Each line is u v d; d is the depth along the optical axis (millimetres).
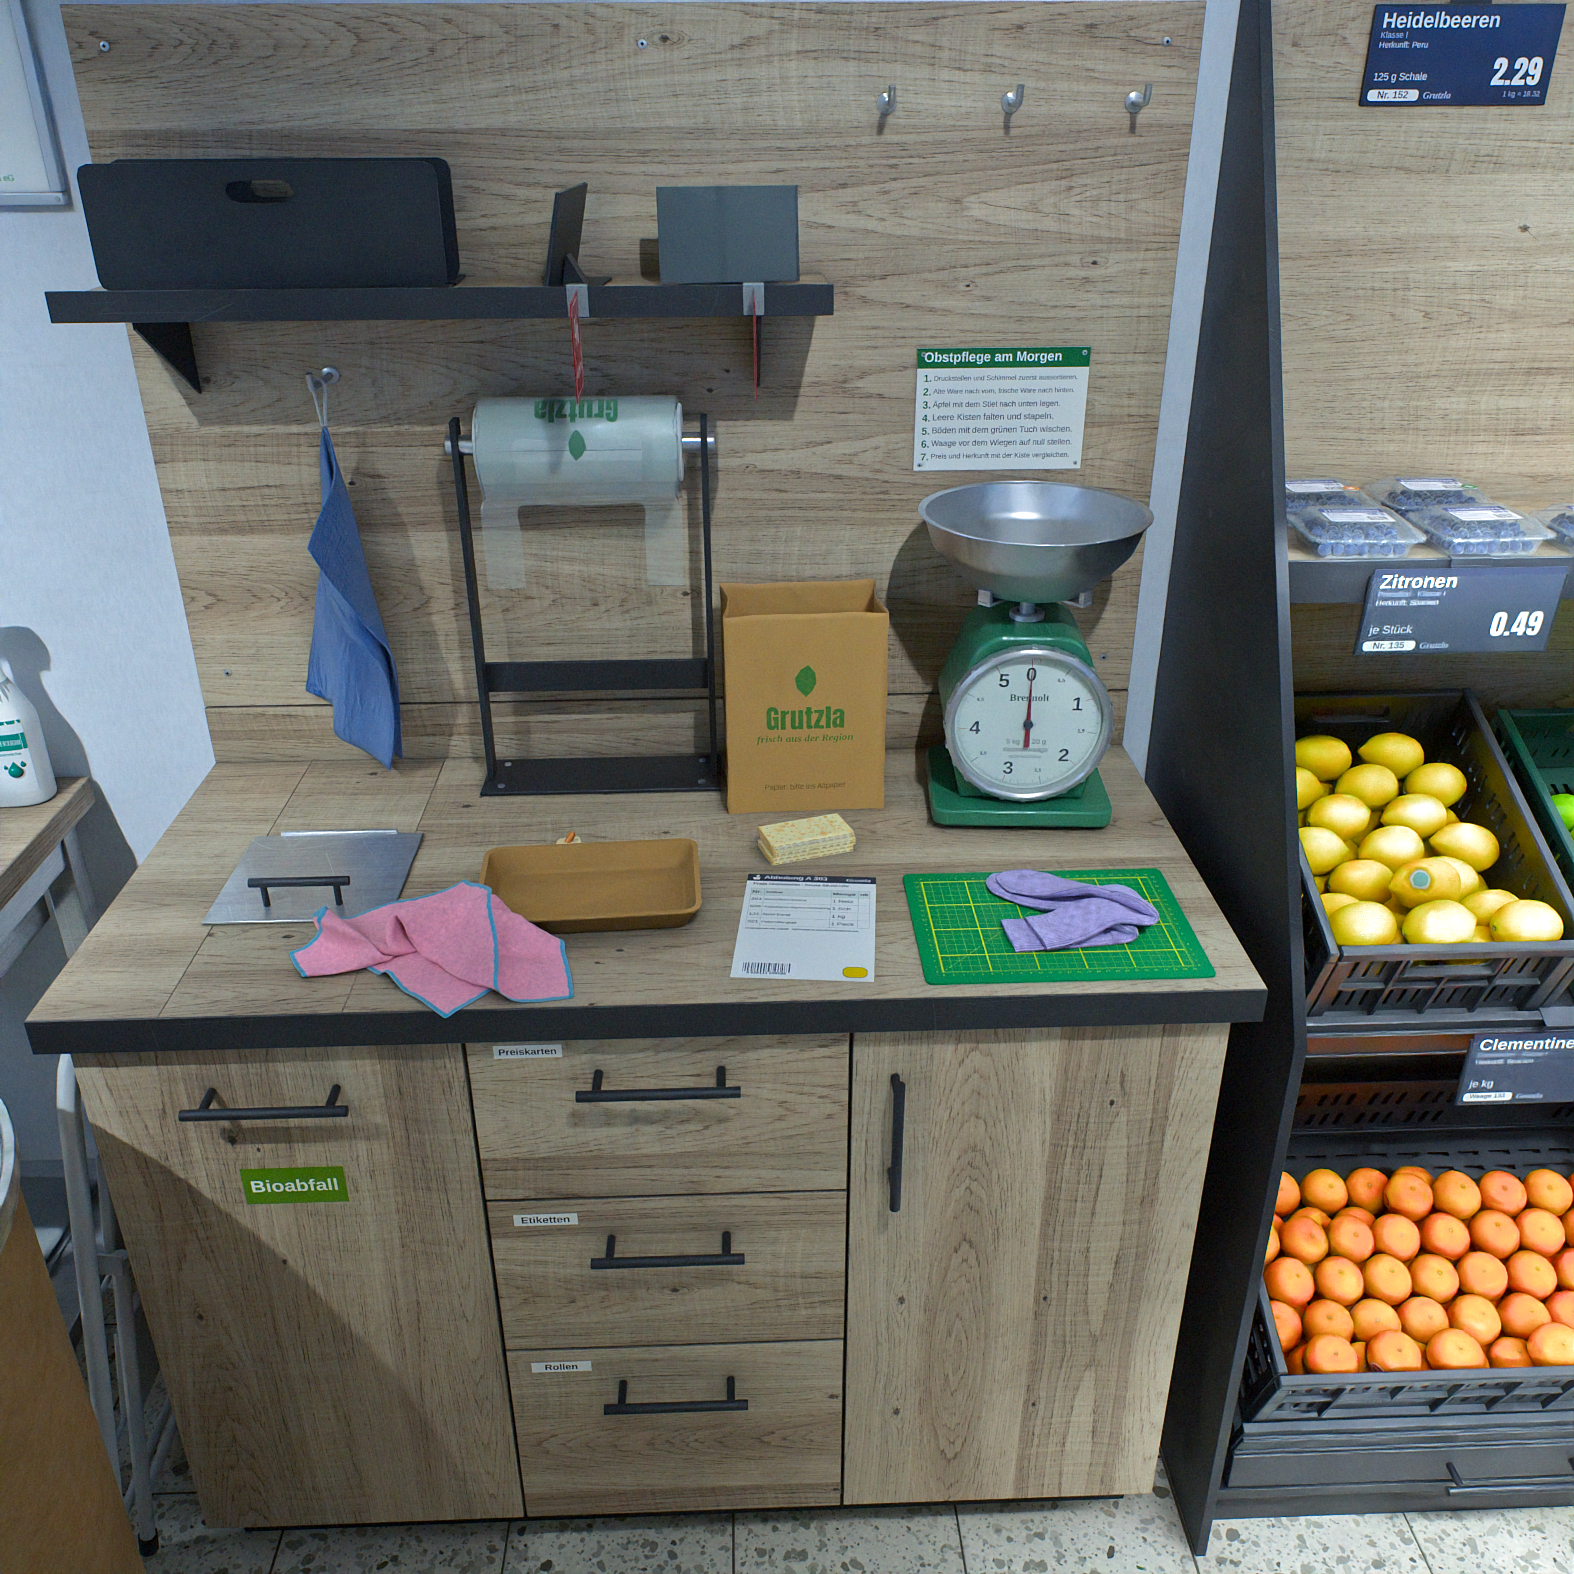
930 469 1764
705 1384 1685
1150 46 1564
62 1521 1255
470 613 1741
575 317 1453
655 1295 1617
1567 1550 1845
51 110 1568
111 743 1914
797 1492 1778
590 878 1625
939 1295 1634
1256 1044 1580
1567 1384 1708
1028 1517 1890
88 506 1768
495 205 1611
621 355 1691
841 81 1568
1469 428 1740
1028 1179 1559
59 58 1546
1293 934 1476
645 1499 1773
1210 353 1683
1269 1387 1686
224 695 1867
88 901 1951
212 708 1874
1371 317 1675
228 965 1474
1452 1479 1826
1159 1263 1624
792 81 1566
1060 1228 1594
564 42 1540
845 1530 1875
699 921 1546
